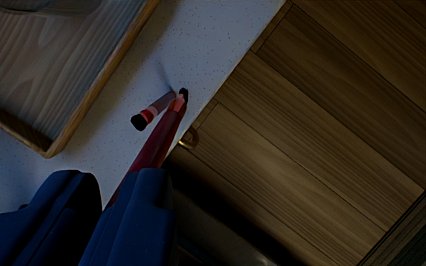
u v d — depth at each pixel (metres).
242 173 1.295
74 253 0.092
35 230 0.079
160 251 0.072
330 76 1.233
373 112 1.250
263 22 0.376
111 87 0.390
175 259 0.080
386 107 1.246
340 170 1.286
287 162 1.285
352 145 1.271
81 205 0.097
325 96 1.244
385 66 1.224
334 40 1.213
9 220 0.081
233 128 1.269
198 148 1.283
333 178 1.292
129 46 0.375
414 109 1.246
